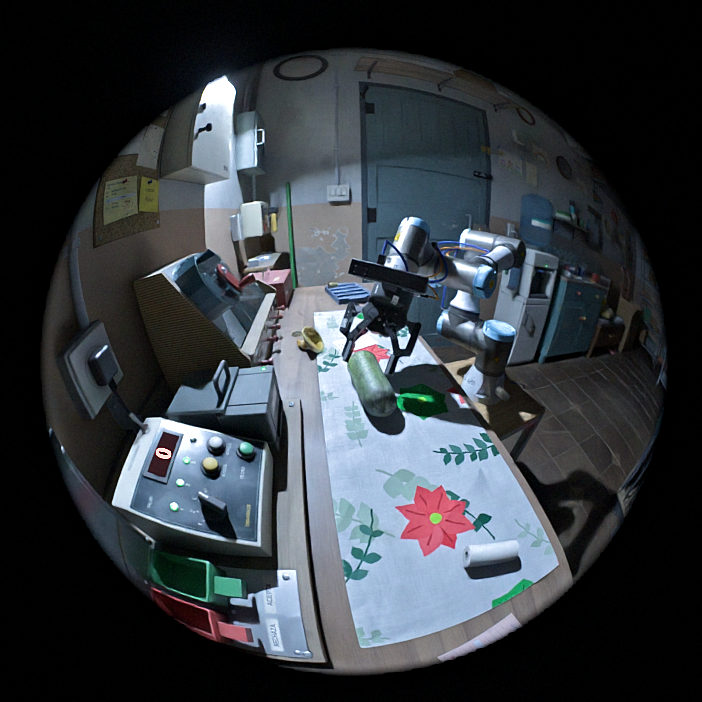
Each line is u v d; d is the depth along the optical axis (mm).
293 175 1260
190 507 172
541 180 1371
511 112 978
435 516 244
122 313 294
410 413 389
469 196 1475
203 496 171
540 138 1102
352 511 257
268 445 297
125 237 271
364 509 259
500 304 1814
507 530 212
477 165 1337
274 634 114
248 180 1082
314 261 1588
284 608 144
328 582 185
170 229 428
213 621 93
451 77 708
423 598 163
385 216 1498
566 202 1477
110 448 230
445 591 166
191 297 320
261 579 168
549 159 1230
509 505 239
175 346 347
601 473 875
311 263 1592
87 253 177
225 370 307
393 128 1162
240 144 775
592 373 1712
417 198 1461
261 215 1013
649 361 1820
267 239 1455
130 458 180
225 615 117
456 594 160
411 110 1078
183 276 309
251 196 1181
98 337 199
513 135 1135
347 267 1648
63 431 129
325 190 1348
